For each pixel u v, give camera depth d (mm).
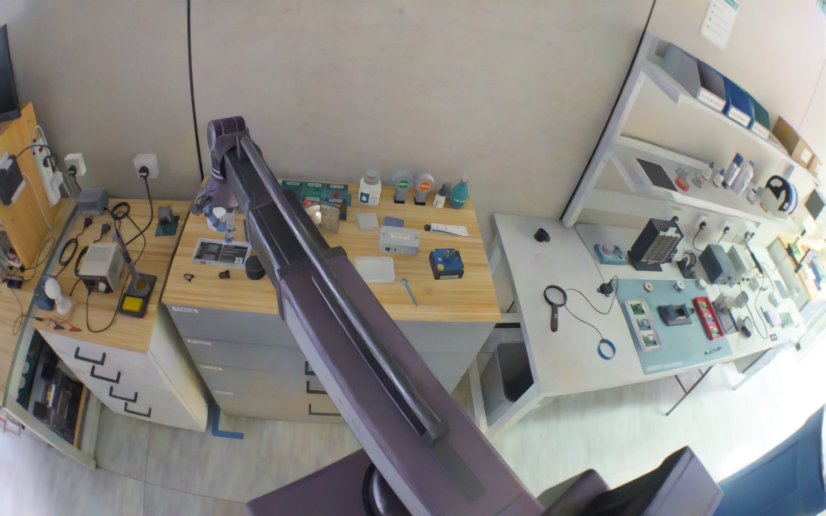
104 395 1221
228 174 661
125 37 866
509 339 2071
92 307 962
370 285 1079
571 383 1078
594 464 1627
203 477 1338
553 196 1477
